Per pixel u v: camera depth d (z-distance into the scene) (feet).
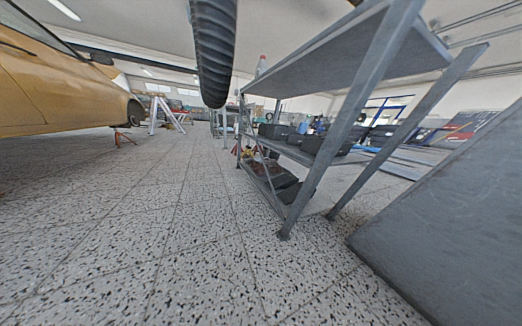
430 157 8.988
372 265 1.429
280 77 1.574
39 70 2.499
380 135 10.893
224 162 4.461
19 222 1.644
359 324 1.035
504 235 0.731
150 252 1.428
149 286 1.151
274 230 1.857
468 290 0.859
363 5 0.635
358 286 1.283
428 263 1.011
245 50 12.582
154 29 10.559
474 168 0.791
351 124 0.808
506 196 0.714
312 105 26.804
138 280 1.185
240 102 2.872
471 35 8.357
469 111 13.793
